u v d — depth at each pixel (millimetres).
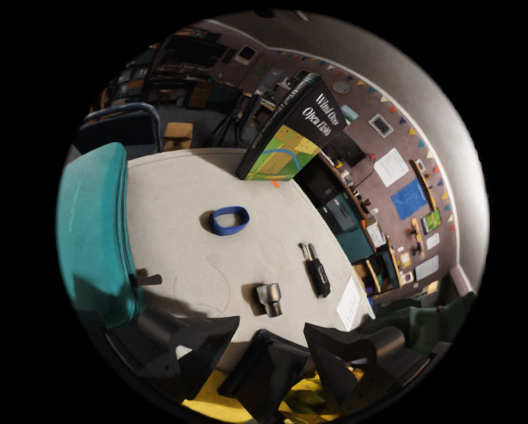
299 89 98
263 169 240
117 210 51
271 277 176
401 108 509
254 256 177
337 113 150
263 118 2055
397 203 1237
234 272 149
